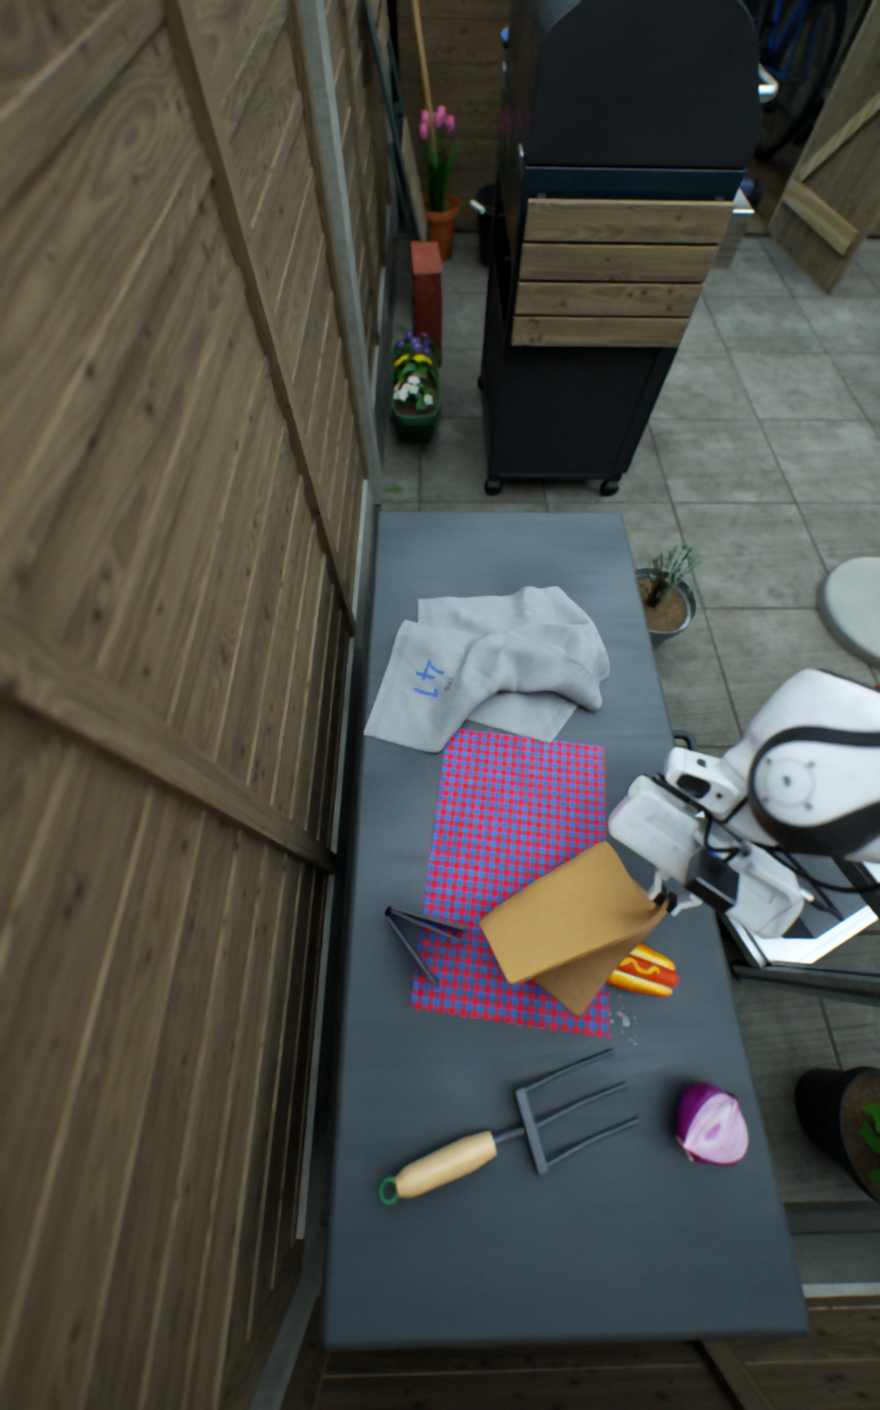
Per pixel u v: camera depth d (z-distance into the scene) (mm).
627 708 844
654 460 1936
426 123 2182
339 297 1178
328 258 1109
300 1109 874
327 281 1122
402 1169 556
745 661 1533
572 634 843
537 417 1549
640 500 1837
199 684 506
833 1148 924
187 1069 482
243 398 626
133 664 397
